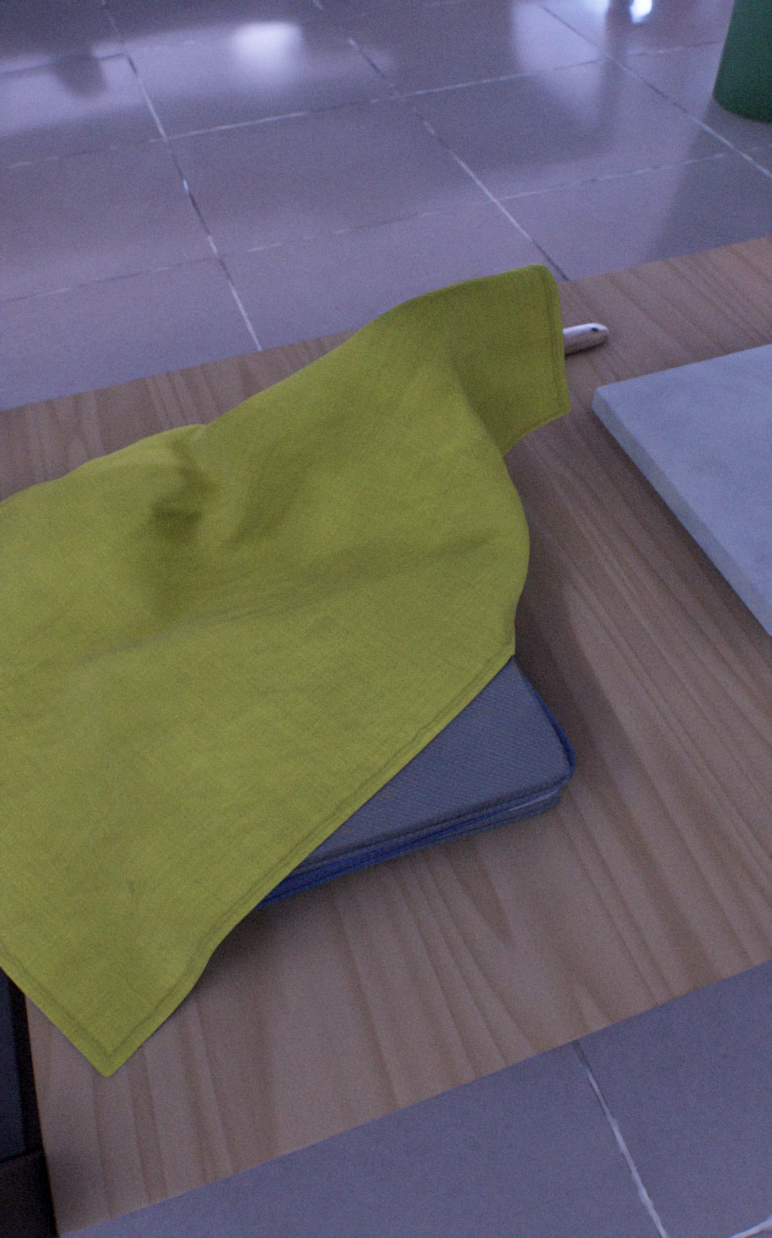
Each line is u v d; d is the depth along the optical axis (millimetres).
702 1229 475
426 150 1269
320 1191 491
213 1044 366
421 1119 513
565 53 1477
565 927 392
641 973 379
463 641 439
